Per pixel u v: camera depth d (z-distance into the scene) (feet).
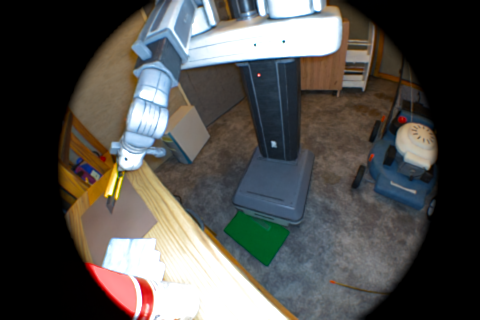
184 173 5.524
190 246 1.069
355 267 2.912
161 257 1.059
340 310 2.534
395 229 3.103
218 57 1.595
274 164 3.820
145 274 0.980
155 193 1.432
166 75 1.037
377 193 3.677
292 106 2.674
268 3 1.246
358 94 6.106
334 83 5.890
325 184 4.152
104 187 1.660
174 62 1.123
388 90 5.904
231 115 7.047
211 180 5.073
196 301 0.828
